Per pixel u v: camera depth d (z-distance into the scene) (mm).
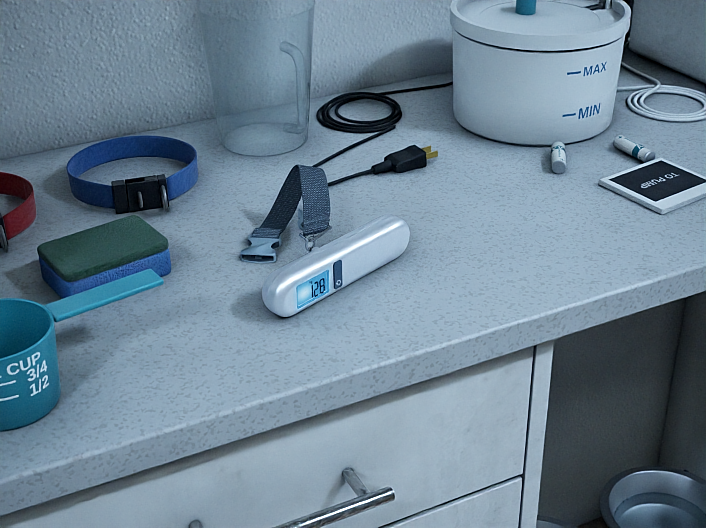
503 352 850
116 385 779
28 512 731
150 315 859
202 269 921
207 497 798
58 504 739
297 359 803
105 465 723
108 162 1115
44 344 723
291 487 833
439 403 866
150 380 783
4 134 1119
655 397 1835
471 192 1041
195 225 991
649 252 934
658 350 1780
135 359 806
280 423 777
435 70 1327
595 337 1693
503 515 970
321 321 847
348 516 812
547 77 1086
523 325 847
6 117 1112
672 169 1063
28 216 987
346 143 1147
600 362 1726
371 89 1284
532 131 1119
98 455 717
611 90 1134
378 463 865
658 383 1821
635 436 1859
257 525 835
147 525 784
